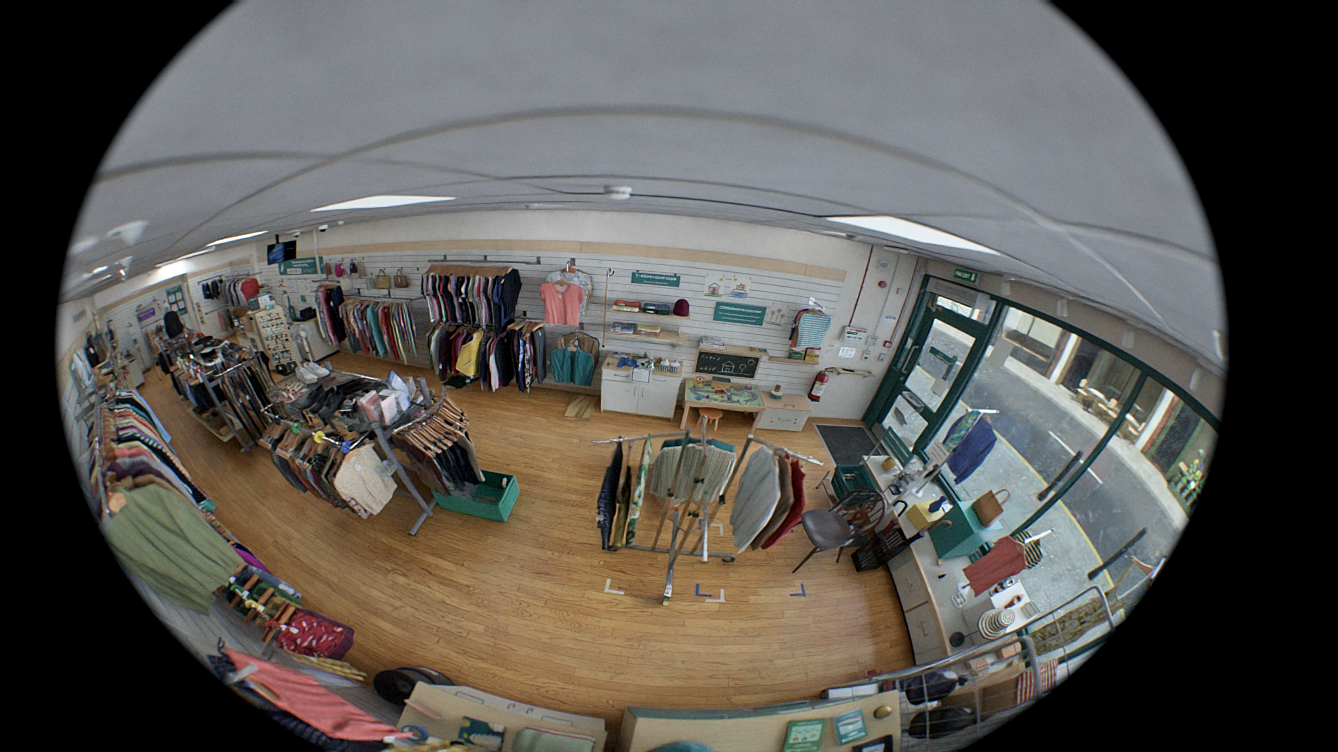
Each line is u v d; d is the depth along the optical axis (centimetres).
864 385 380.9
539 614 148.0
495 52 14.7
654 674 108.9
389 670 58.7
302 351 411.6
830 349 364.7
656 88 23.4
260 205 54.1
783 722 38.3
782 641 128.2
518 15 10.0
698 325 371.9
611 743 51.8
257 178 29.0
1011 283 171.8
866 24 7.3
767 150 41.2
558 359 376.0
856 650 106.9
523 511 238.8
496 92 23.1
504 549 197.9
